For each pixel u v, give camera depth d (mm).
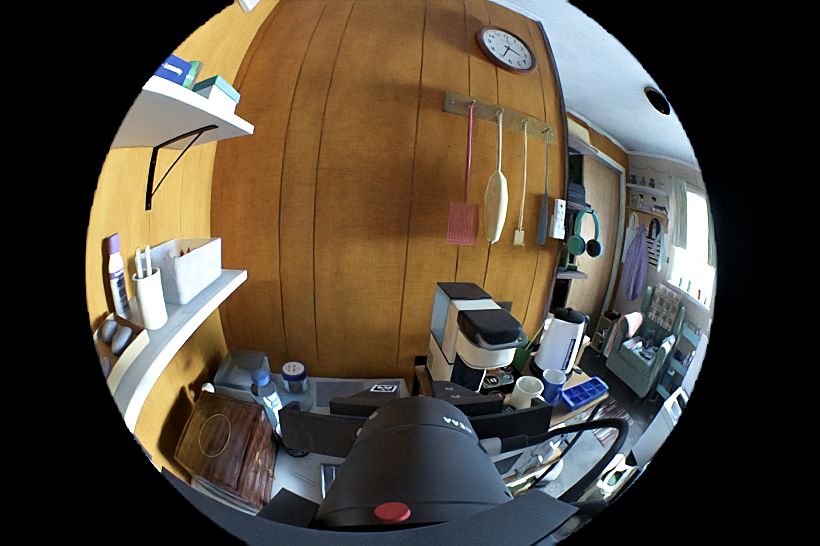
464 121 657
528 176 732
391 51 557
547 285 855
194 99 166
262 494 265
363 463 57
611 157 1771
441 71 599
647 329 1391
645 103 615
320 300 734
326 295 733
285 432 114
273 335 738
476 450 65
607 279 2164
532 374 756
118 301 160
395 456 57
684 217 979
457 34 554
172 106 137
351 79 572
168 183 353
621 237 2035
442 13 512
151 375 134
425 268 759
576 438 623
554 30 554
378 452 61
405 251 736
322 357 785
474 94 634
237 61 436
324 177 645
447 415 93
